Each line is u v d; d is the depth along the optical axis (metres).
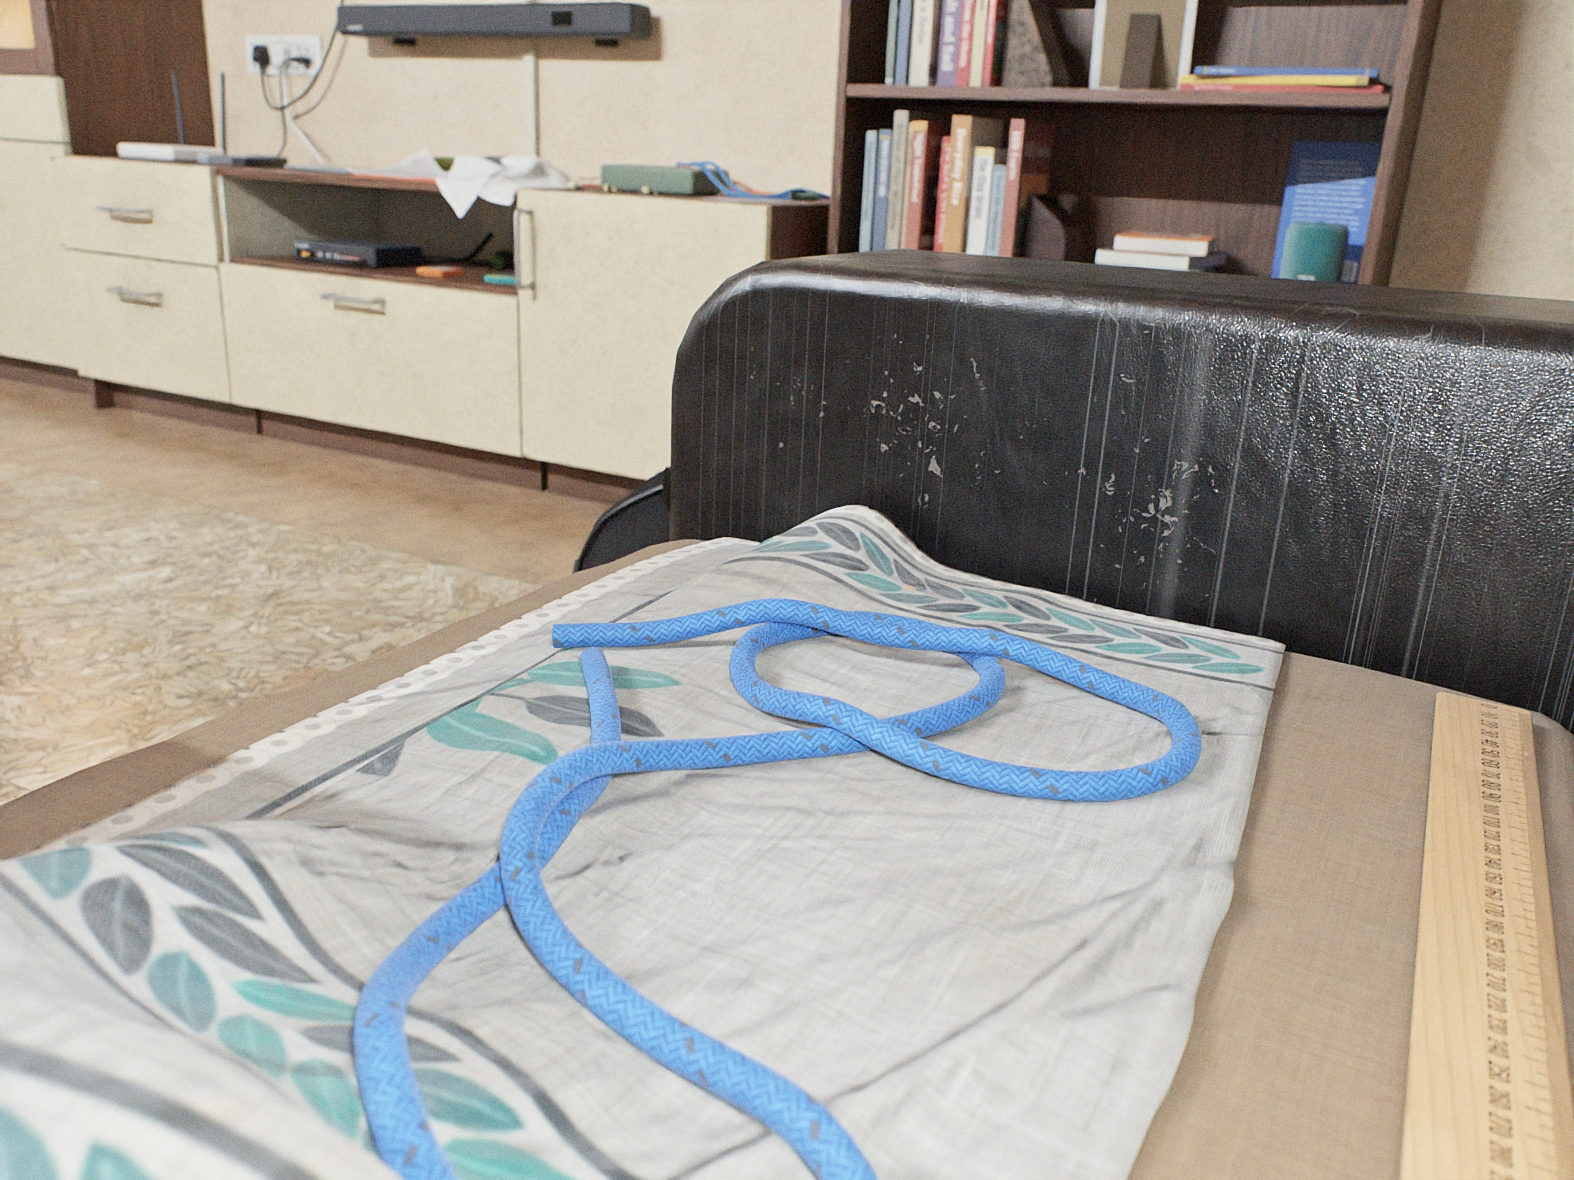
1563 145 1.902
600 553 0.978
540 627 0.552
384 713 0.461
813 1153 0.248
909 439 0.666
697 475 0.735
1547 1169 0.275
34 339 3.122
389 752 0.424
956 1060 0.285
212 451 2.696
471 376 2.429
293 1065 0.248
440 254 2.958
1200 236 2.063
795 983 0.316
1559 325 0.529
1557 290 1.952
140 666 1.611
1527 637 0.552
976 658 0.513
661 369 2.221
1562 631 0.545
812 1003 0.308
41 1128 0.186
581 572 0.648
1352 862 0.398
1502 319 0.539
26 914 0.247
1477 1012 0.325
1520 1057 0.310
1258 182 2.102
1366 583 0.577
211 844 0.298
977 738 0.461
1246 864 0.394
